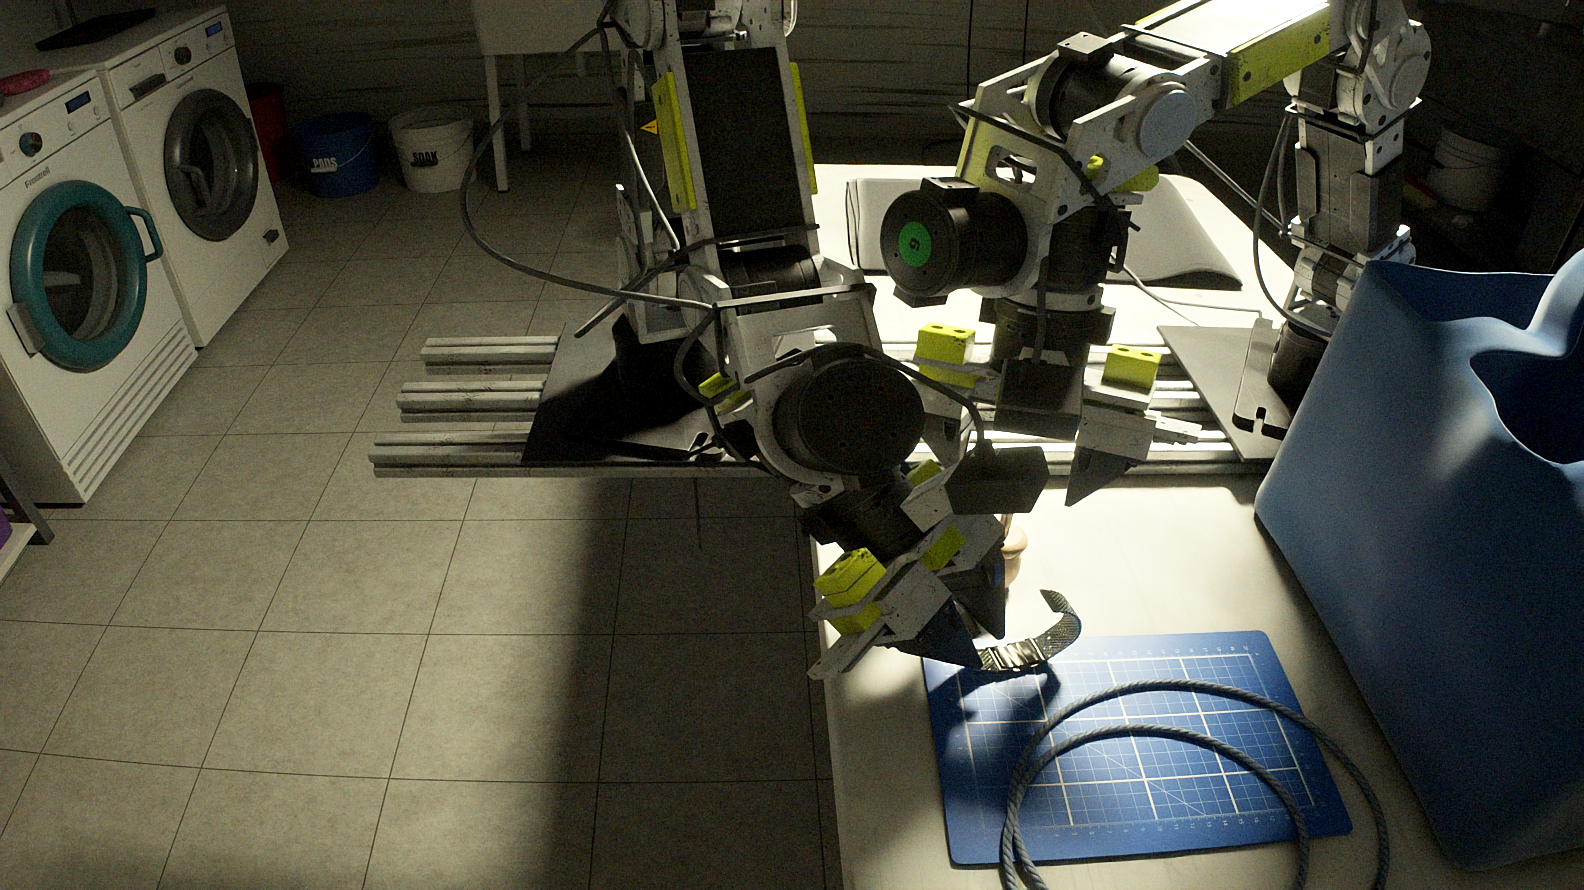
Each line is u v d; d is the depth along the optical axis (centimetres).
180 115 196.2
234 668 143.5
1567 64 201.1
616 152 335.1
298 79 320.4
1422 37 54.0
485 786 129.4
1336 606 62.6
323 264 261.3
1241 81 47.4
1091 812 52.6
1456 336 51.8
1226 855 50.3
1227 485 77.9
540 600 159.5
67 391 165.4
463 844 121.5
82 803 119.7
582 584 162.9
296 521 173.1
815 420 44.0
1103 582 68.5
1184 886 48.8
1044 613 65.9
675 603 160.1
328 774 128.9
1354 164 61.8
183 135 196.4
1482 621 46.2
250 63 313.5
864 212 118.4
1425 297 60.4
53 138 154.0
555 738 136.9
